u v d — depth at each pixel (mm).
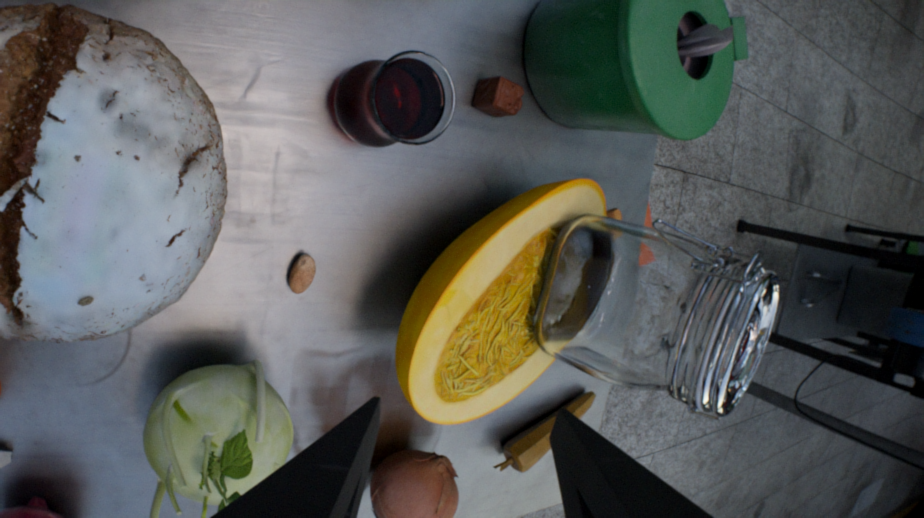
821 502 2674
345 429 95
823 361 1019
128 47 234
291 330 366
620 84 305
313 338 374
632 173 458
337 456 86
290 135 334
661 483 76
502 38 375
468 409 347
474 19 363
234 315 348
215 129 271
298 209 348
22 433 309
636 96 297
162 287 266
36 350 303
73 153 216
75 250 227
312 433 392
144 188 237
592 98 338
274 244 347
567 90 355
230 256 338
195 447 274
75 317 244
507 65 382
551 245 350
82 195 222
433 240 392
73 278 234
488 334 335
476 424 454
